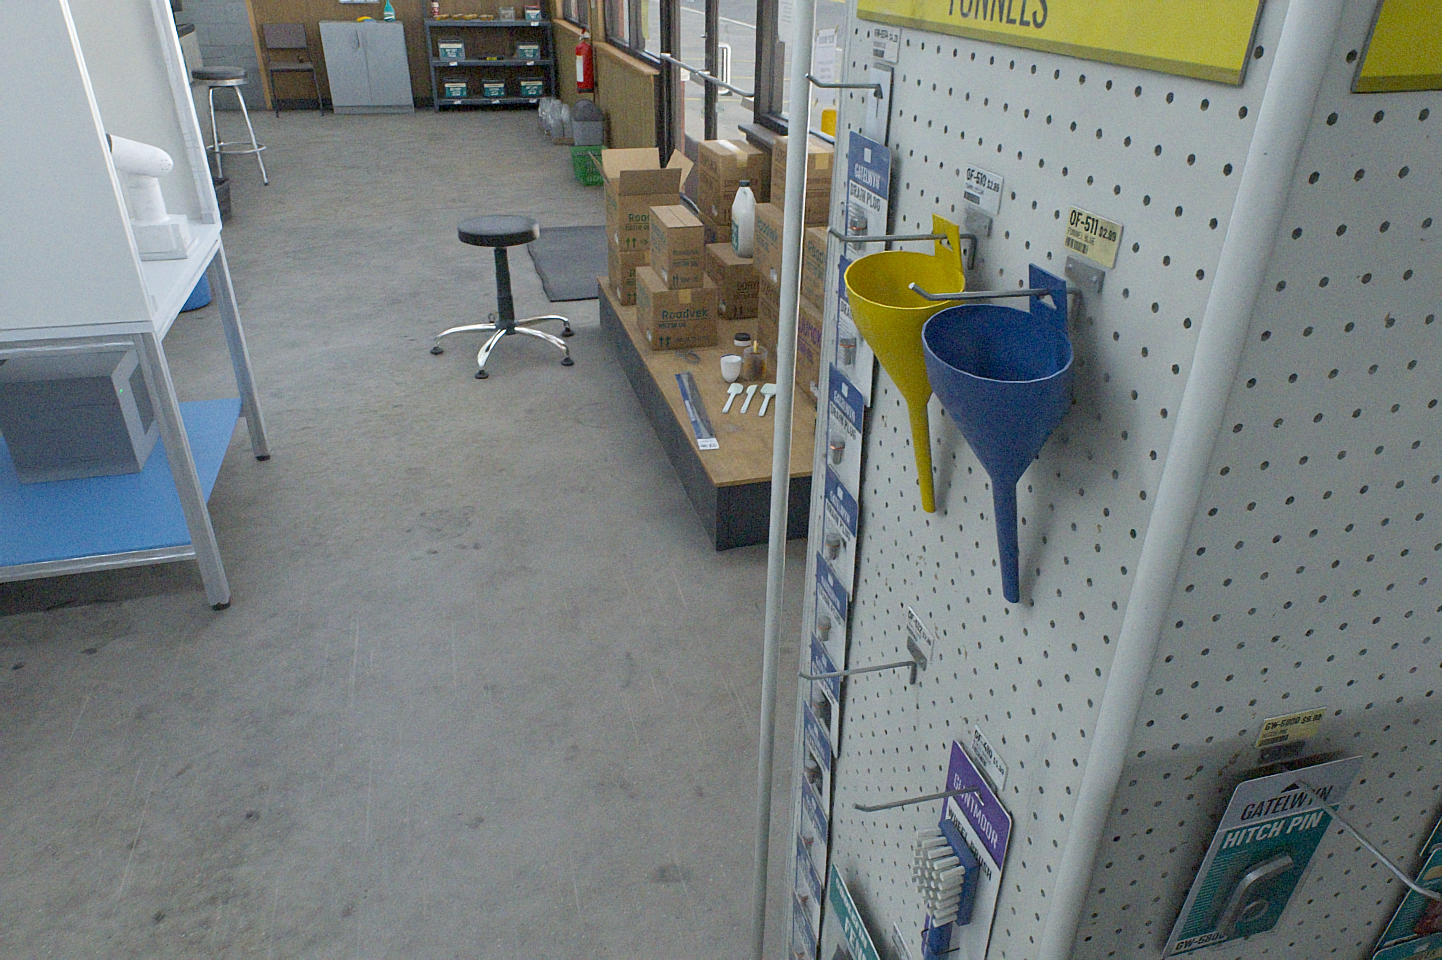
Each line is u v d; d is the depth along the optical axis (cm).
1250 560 56.8
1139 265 53.6
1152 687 59.8
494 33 1079.2
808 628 115.7
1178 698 61.0
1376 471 56.2
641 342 400.8
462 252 598.4
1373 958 83.0
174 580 291.6
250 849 207.0
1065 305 56.6
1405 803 74.4
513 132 966.6
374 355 449.6
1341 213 46.9
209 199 315.4
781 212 367.2
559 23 994.2
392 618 277.0
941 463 78.4
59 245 224.9
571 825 213.6
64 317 232.0
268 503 331.6
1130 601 51.9
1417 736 70.5
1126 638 52.6
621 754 232.3
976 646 76.5
